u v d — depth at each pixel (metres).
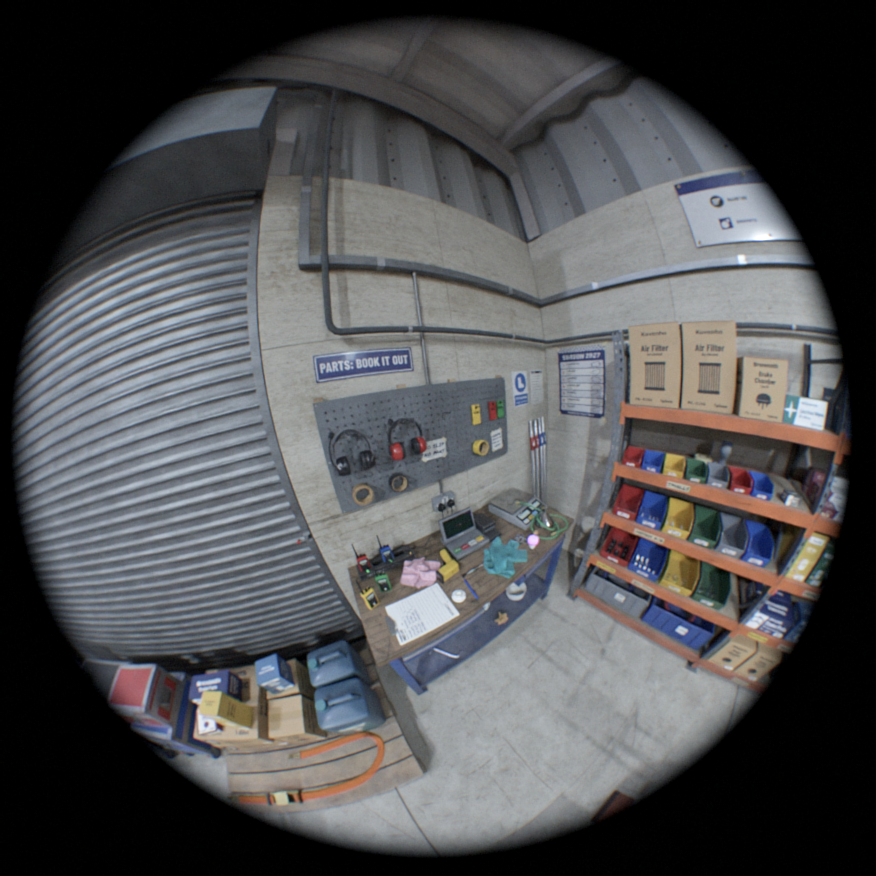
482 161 1.058
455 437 1.193
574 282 1.178
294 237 0.608
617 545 1.096
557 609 1.207
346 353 0.858
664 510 0.739
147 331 0.388
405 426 1.023
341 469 0.794
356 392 0.918
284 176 0.457
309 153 0.429
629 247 0.726
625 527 0.888
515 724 0.498
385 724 0.522
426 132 0.718
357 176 0.666
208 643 0.582
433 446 1.125
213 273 0.502
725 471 0.439
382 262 0.801
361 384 0.924
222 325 0.602
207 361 0.598
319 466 0.880
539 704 0.577
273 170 0.413
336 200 0.637
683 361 0.557
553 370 1.611
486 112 0.567
